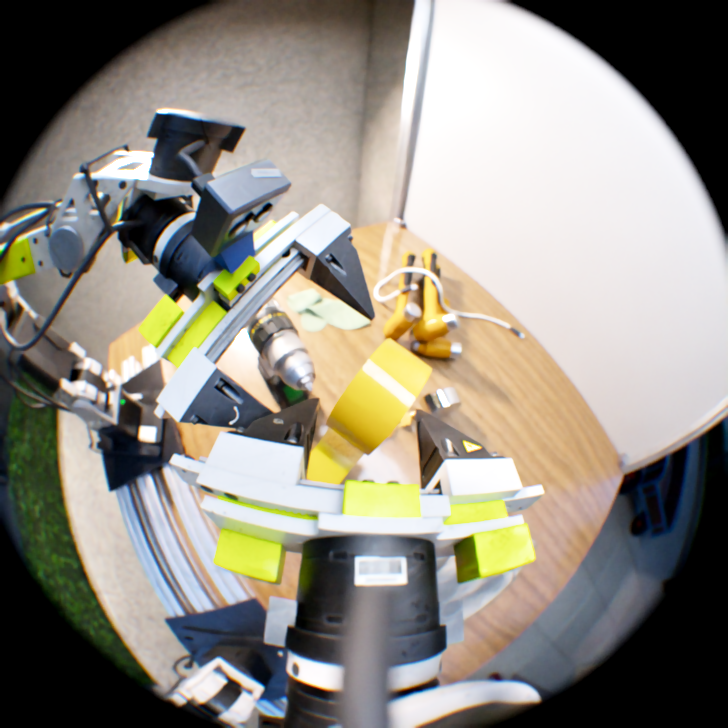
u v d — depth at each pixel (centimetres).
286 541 8.7
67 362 18.5
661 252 16.6
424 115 45.9
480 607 25.3
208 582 26.1
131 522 26.4
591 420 45.5
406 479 39.7
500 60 16.7
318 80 68.9
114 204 8.7
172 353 13.5
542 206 38.4
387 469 40.5
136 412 34.7
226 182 8.1
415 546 7.3
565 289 44.0
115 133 33.7
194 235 10.5
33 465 31.4
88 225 8.3
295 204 132.1
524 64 13.6
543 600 23.2
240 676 9.6
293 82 64.8
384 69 64.4
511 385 50.2
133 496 30.5
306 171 117.2
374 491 8.6
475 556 7.0
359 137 112.3
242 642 17.3
